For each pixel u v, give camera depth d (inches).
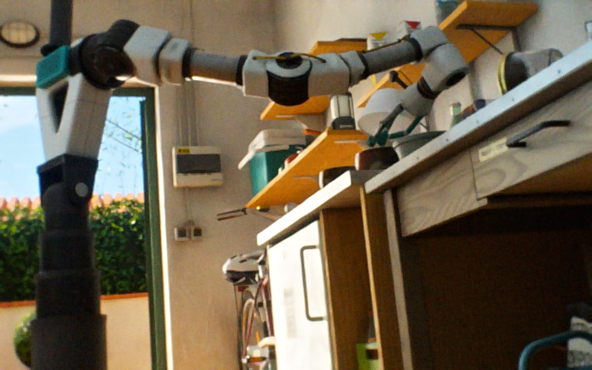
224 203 173.76
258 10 188.43
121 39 66.07
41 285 65.59
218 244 171.00
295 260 89.19
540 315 71.09
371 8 126.87
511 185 48.31
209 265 169.24
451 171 55.77
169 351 164.16
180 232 167.10
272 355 106.47
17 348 211.82
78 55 68.57
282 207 165.79
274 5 184.60
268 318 140.86
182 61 65.47
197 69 65.66
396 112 72.30
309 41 159.21
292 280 90.56
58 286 65.05
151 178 177.28
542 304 71.44
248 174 177.07
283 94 64.40
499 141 49.40
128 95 180.61
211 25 183.79
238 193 175.30
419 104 70.78
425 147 55.89
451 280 69.37
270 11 188.23
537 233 73.19
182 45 66.15
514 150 47.82
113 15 177.27
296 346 89.53
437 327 67.83
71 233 66.67
